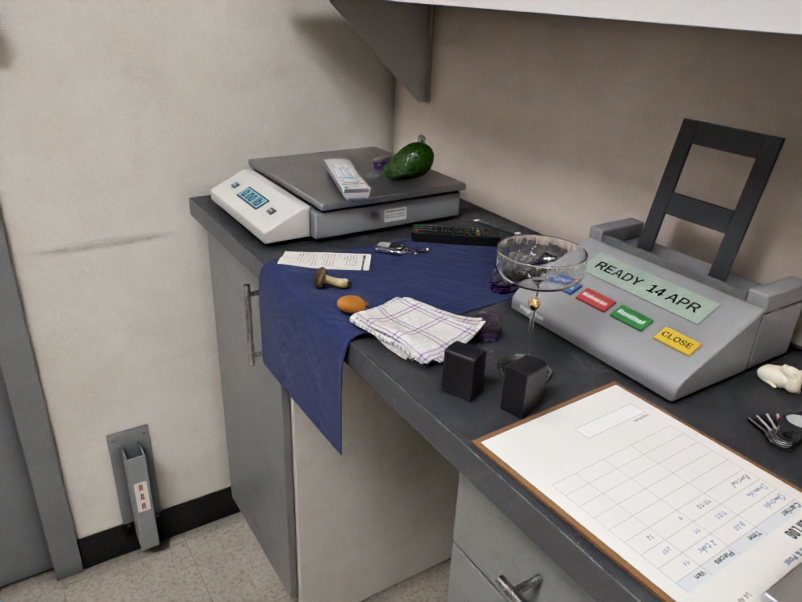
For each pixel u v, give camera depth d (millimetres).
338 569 1563
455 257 1180
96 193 1379
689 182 1021
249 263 1184
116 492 1682
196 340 1634
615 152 1126
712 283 868
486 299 1027
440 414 752
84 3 1238
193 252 1541
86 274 1432
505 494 658
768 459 700
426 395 786
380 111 1657
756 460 698
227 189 1369
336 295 1018
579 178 1206
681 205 930
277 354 1110
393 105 1670
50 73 1252
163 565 1736
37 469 1535
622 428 733
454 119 1478
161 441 1693
